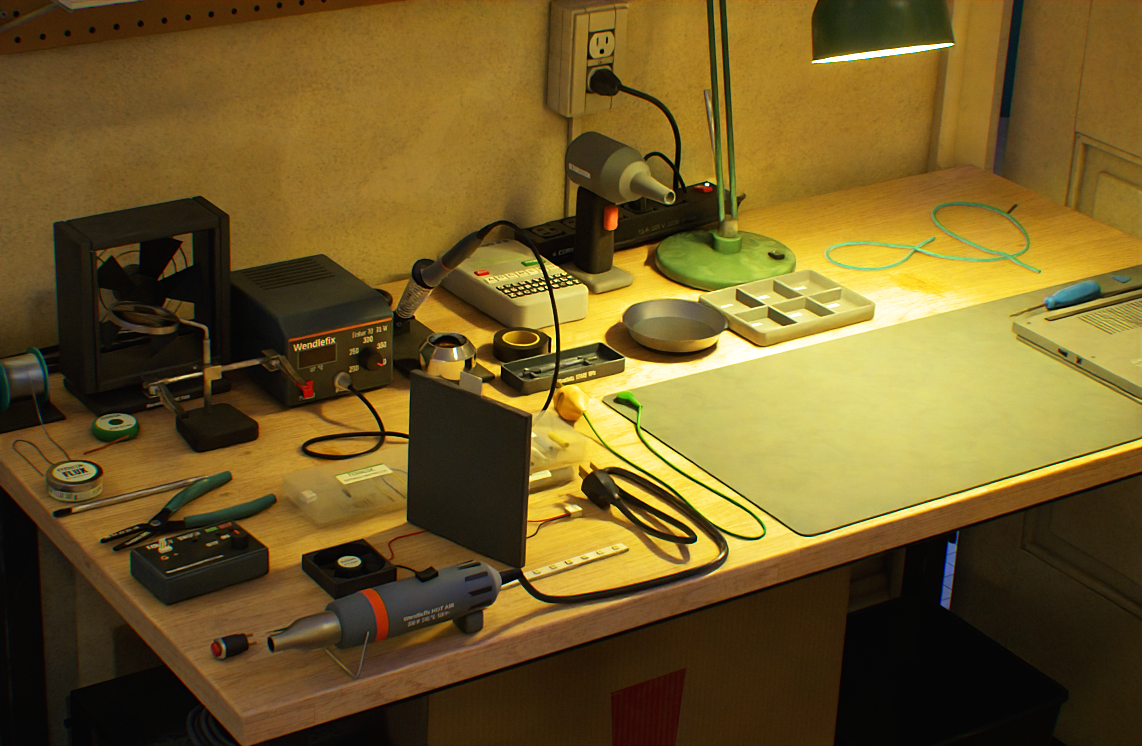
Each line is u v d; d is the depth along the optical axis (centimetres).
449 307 260.0
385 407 236.7
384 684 192.8
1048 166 309.7
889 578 333.4
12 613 244.5
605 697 257.7
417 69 261.3
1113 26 295.7
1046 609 326.7
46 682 263.2
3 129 236.8
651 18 276.6
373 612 191.3
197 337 241.7
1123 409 243.5
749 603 265.4
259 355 237.3
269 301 235.9
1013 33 503.5
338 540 211.8
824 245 281.6
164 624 197.6
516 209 275.7
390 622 192.0
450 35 262.1
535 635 200.1
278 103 253.1
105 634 265.3
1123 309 262.5
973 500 225.1
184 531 212.1
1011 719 295.1
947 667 319.0
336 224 262.7
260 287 238.9
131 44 241.2
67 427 229.6
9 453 224.2
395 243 268.0
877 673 322.2
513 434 203.8
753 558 212.2
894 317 263.0
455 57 263.5
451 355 240.2
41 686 249.7
